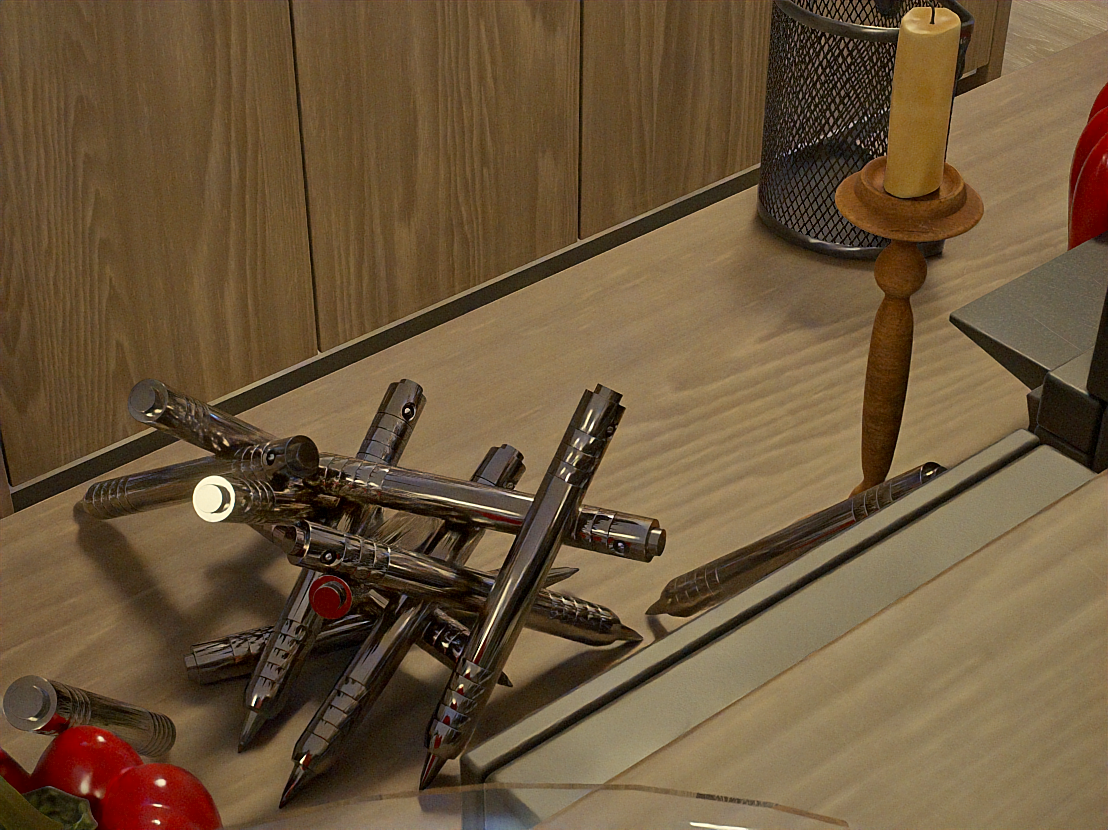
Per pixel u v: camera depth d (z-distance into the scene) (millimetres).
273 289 2038
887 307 568
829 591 474
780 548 559
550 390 708
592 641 588
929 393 707
